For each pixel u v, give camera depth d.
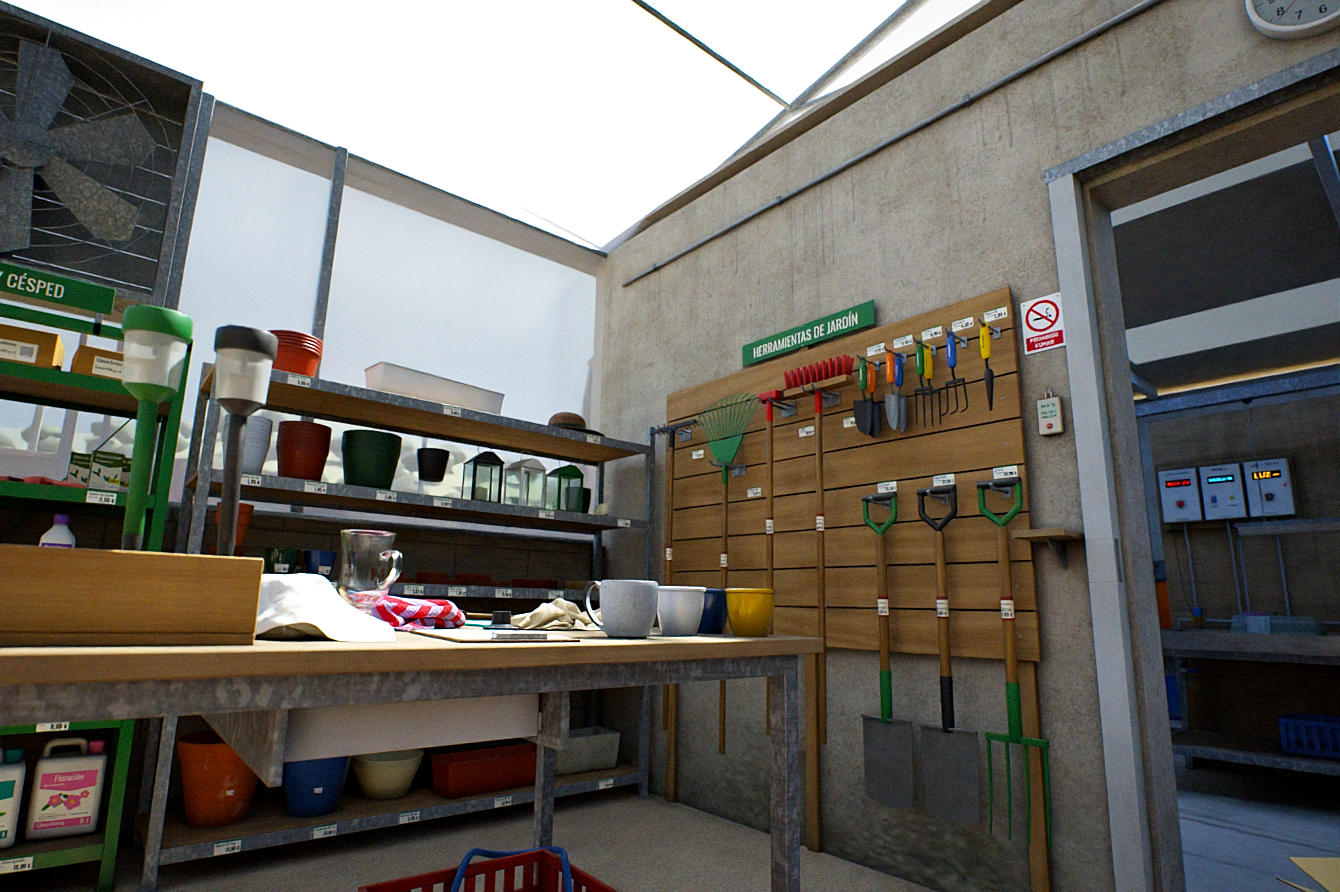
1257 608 3.942
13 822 1.983
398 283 3.447
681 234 3.780
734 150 3.643
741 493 3.102
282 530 2.870
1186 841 2.727
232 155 3.030
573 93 3.205
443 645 0.775
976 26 2.645
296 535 2.902
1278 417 3.990
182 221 2.849
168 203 2.882
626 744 3.532
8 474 2.413
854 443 2.678
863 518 2.525
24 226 2.405
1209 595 4.124
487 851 1.479
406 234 3.508
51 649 0.568
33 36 2.557
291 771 2.442
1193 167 2.051
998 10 2.569
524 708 0.931
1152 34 2.089
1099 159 2.091
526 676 0.850
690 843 2.645
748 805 2.875
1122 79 2.139
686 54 3.070
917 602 2.384
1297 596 3.815
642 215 4.051
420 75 3.033
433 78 3.054
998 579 2.183
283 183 3.155
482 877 2.265
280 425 2.696
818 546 2.606
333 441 3.144
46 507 2.375
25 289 2.118
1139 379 6.513
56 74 2.579
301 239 3.174
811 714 2.671
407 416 3.025
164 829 2.258
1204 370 6.349
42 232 2.681
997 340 2.295
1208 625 4.107
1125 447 2.051
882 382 2.618
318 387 2.570
